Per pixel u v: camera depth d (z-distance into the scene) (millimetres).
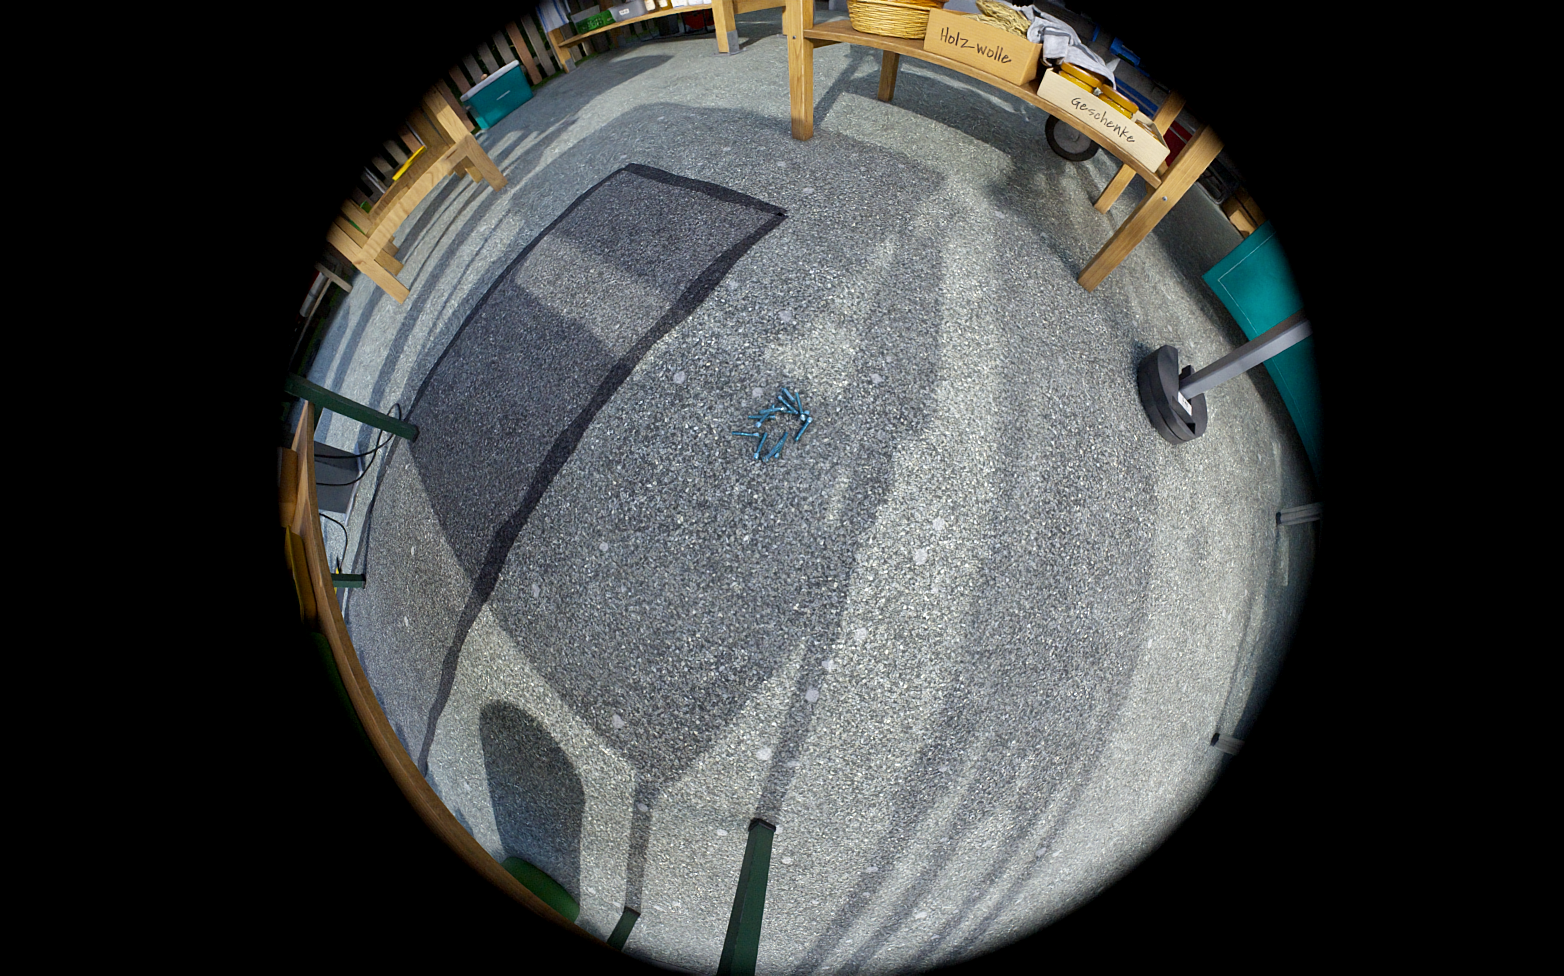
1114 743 320
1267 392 475
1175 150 463
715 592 412
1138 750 305
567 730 358
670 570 419
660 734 364
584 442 461
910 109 694
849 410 463
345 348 608
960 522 426
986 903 239
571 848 285
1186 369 426
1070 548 411
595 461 454
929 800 330
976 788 330
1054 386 469
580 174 649
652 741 361
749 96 724
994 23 203
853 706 375
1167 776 266
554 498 442
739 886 202
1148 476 431
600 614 404
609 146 681
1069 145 612
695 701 378
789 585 414
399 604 388
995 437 451
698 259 532
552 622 400
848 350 484
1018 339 489
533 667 381
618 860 288
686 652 394
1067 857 251
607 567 420
